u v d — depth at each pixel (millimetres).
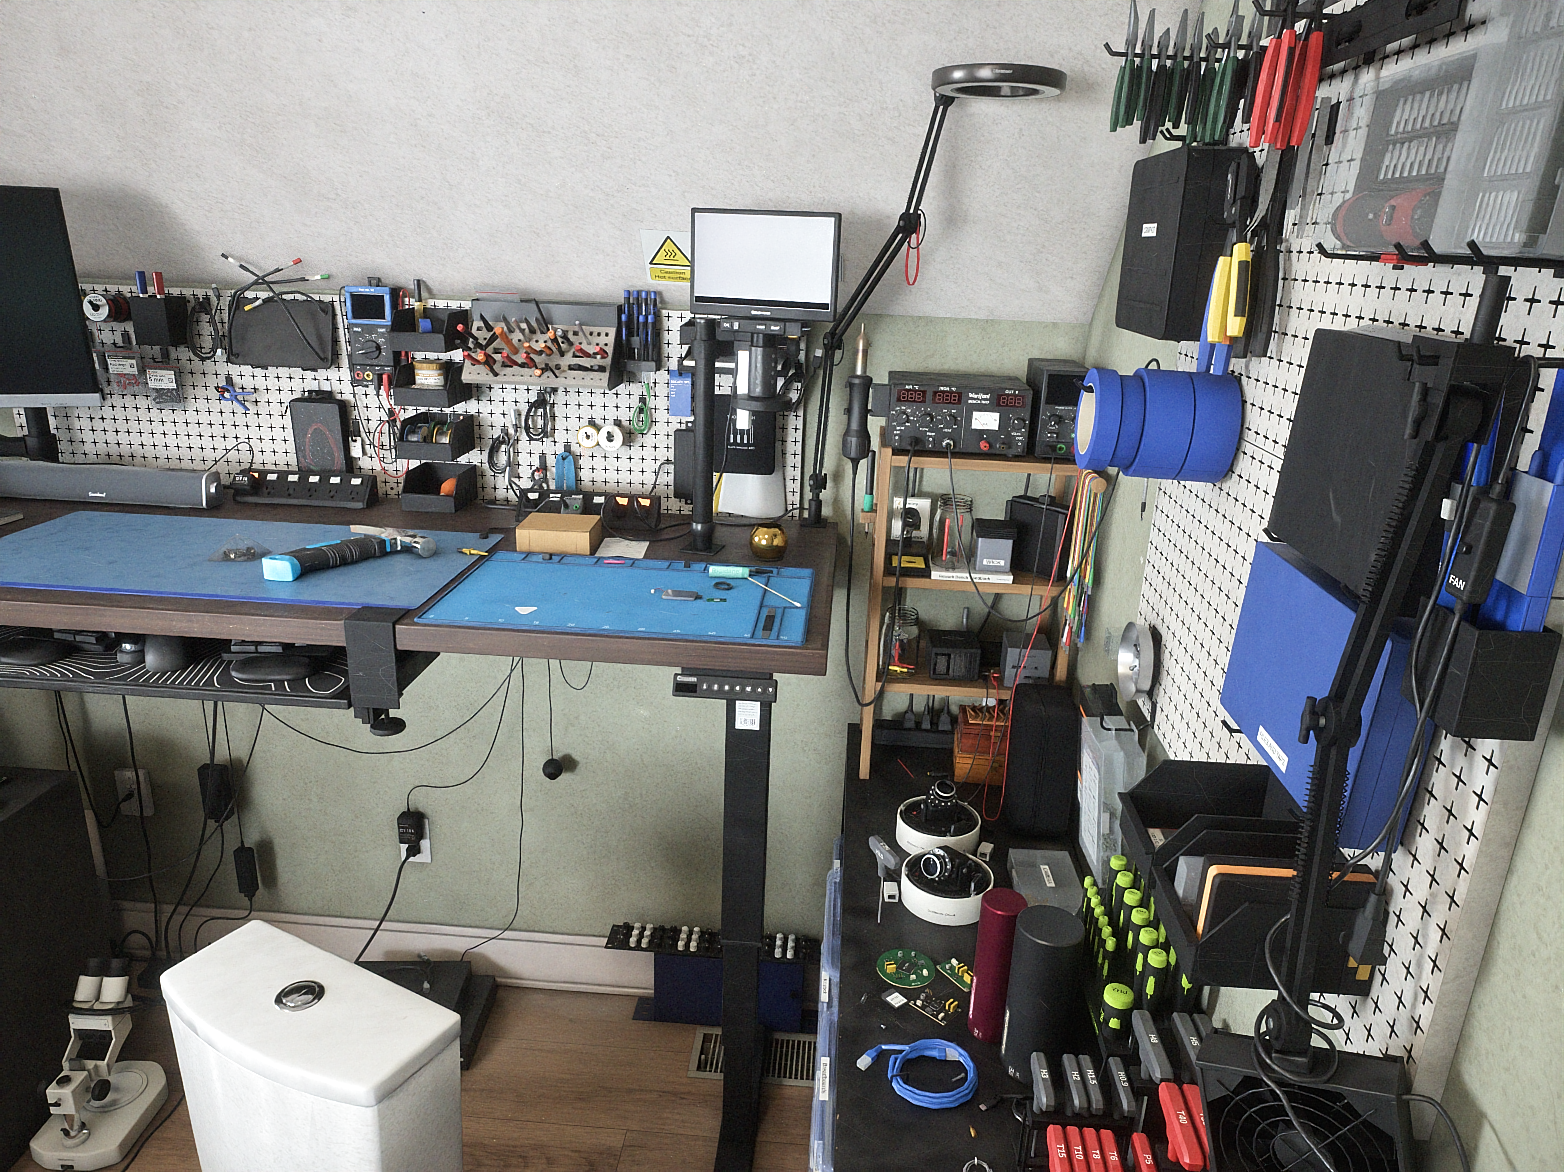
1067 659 1903
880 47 1529
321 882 2518
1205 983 809
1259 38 1013
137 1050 2303
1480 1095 697
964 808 1829
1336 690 701
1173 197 1200
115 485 1992
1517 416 588
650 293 2004
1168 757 1386
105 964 2236
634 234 1891
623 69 1593
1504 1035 677
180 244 2001
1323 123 950
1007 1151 1193
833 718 2298
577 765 2375
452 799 2423
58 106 1733
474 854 2465
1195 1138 976
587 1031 2412
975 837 1763
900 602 2176
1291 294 1024
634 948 2393
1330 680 787
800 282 1670
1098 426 1131
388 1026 1327
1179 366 1364
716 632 1485
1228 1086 759
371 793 2432
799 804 2369
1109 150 1657
